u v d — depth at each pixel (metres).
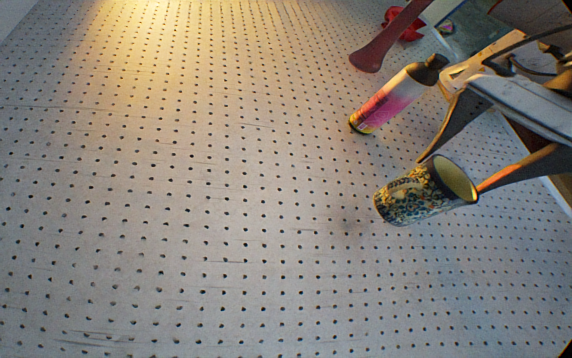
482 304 0.366
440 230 0.424
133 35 0.573
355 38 0.685
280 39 0.624
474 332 0.343
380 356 0.319
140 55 0.541
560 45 0.286
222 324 0.336
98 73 0.507
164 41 0.571
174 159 0.436
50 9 0.607
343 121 0.514
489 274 0.392
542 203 0.482
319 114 0.515
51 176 0.403
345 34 0.687
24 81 0.484
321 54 0.616
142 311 0.330
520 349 0.337
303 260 0.380
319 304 0.351
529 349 0.339
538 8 0.280
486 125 0.585
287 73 0.562
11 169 0.401
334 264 0.381
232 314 0.338
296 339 0.326
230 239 0.386
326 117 0.513
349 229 0.409
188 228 0.387
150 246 0.371
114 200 0.396
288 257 0.380
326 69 0.588
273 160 0.453
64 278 0.339
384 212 0.337
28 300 0.320
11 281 0.328
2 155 0.410
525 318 0.361
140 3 0.646
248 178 0.433
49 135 0.434
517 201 0.477
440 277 0.382
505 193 0.484
